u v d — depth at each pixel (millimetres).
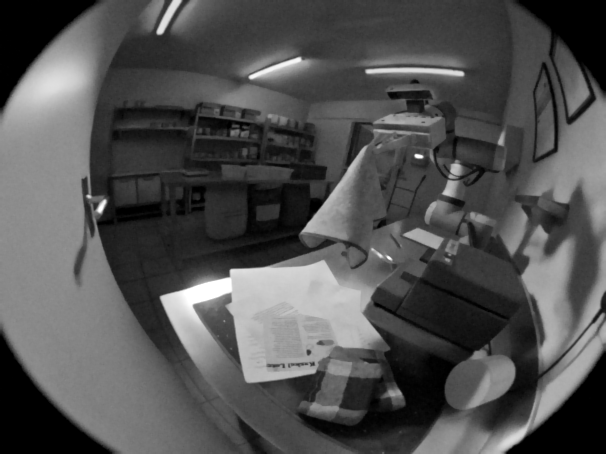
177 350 773
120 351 194
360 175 243
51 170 102
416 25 687
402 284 360
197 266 1607
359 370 181
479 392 95
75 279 151
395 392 148
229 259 1827
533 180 489
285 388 171
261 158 3388
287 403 149
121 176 1790
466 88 1426
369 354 229
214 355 202
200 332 234
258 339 246
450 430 72
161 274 1369
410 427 100
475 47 632
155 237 1909
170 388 326
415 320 302
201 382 625
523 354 139
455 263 272
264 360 211
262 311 305
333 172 3959
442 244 358
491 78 954
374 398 143
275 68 2051
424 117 253
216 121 2823
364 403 130
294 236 2600
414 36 857
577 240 141
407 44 1025
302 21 941
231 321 270
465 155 315
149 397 159
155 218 2389
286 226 2461
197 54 1491
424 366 206
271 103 3366
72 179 179
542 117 322
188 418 229
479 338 212
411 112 272
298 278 418
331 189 4070
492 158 266
